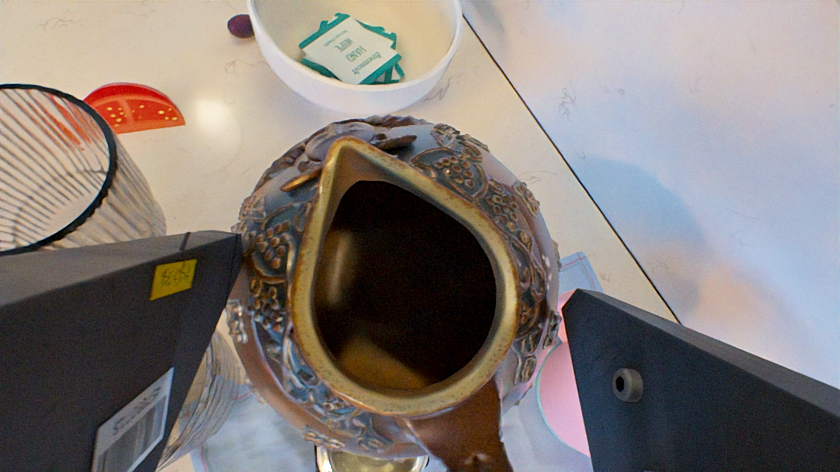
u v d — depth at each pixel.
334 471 0.206
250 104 0.325
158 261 0.065
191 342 0.084
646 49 0.270
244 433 0.252
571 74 0.328
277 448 0.253
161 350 0.072
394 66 0.332
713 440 0.065
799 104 0.216
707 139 0.262
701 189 0.280
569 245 0.345
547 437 0.290
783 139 0.229
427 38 0.331
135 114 0.291
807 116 0.216
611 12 0.279
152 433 0.073
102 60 0.310
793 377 0.063
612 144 0.324
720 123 0.252
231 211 0.294
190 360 0.085
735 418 0.062
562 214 0.354
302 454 0.255
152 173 0.291
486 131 0.365
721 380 0.065
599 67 0.304
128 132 0.296
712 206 0.278
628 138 0.310
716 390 0.066
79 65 0.305
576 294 0.114
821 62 0.202
